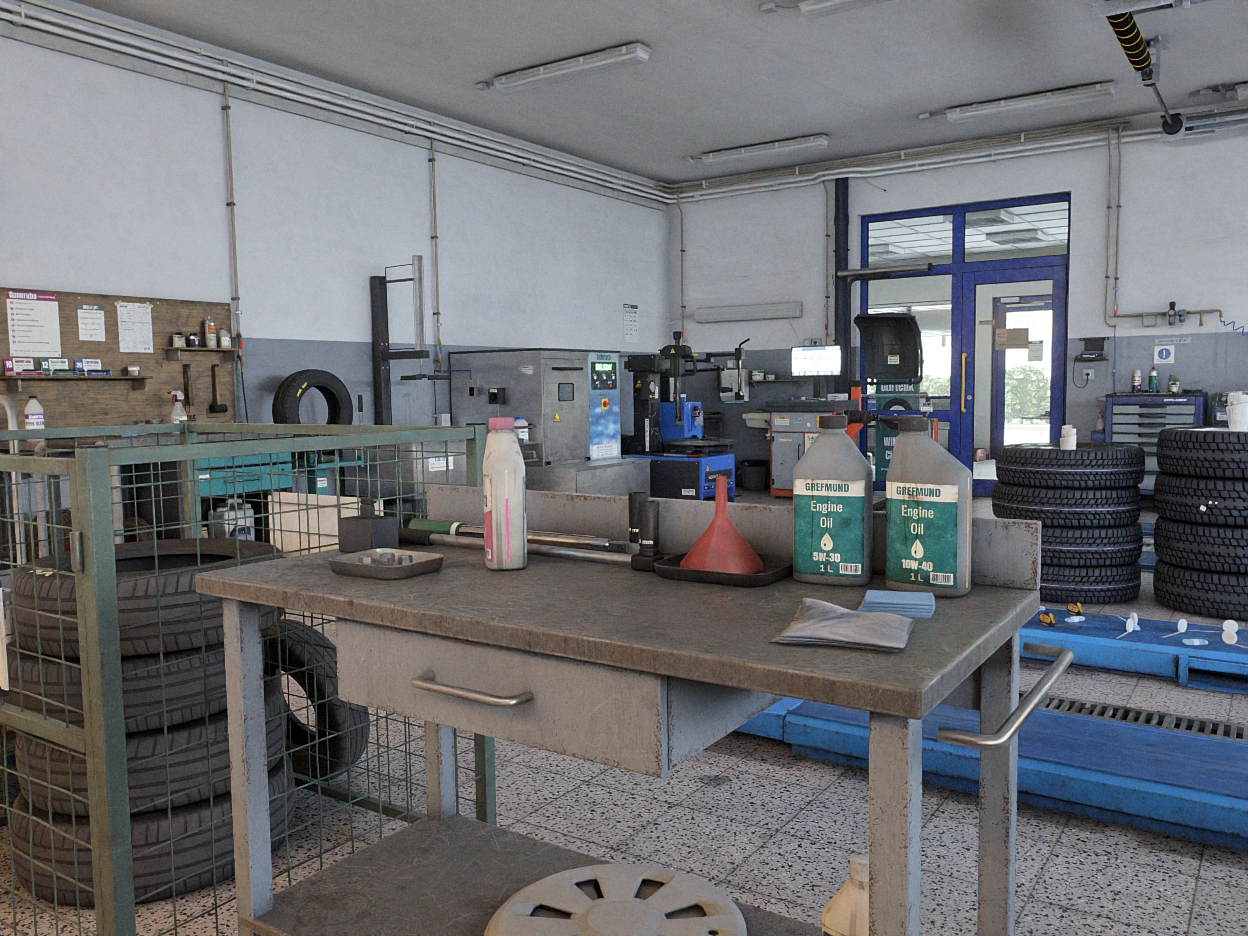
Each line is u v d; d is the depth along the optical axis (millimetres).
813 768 2917
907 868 931
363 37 6347
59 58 5668
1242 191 8145
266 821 1544
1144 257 8574
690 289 11093
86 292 5835
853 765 2911
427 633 1254
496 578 1417
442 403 8305
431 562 1459
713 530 1402
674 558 1461
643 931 1433
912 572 1262
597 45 6555
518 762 2997
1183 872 2278
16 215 5505
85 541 1524
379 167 7650
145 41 6081
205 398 6461
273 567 1533
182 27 6137
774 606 1212
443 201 8233
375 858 1722
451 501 1850
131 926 1588
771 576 1330
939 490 1232
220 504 6390
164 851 2188
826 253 10114
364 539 1629
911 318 9148
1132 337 8673
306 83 6999
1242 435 4521
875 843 947
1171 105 8240
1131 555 4997
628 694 1086
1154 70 6643
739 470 9168
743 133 8909
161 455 1607
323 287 7249
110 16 5900
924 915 2108
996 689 1275
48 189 5641
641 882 1600
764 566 1457
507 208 8902
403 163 7853
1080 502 4927
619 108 8047
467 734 3246
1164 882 2234
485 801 2291
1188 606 4735
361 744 2768
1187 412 8026
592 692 1113
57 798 2188
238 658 1496
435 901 1574
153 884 2187
